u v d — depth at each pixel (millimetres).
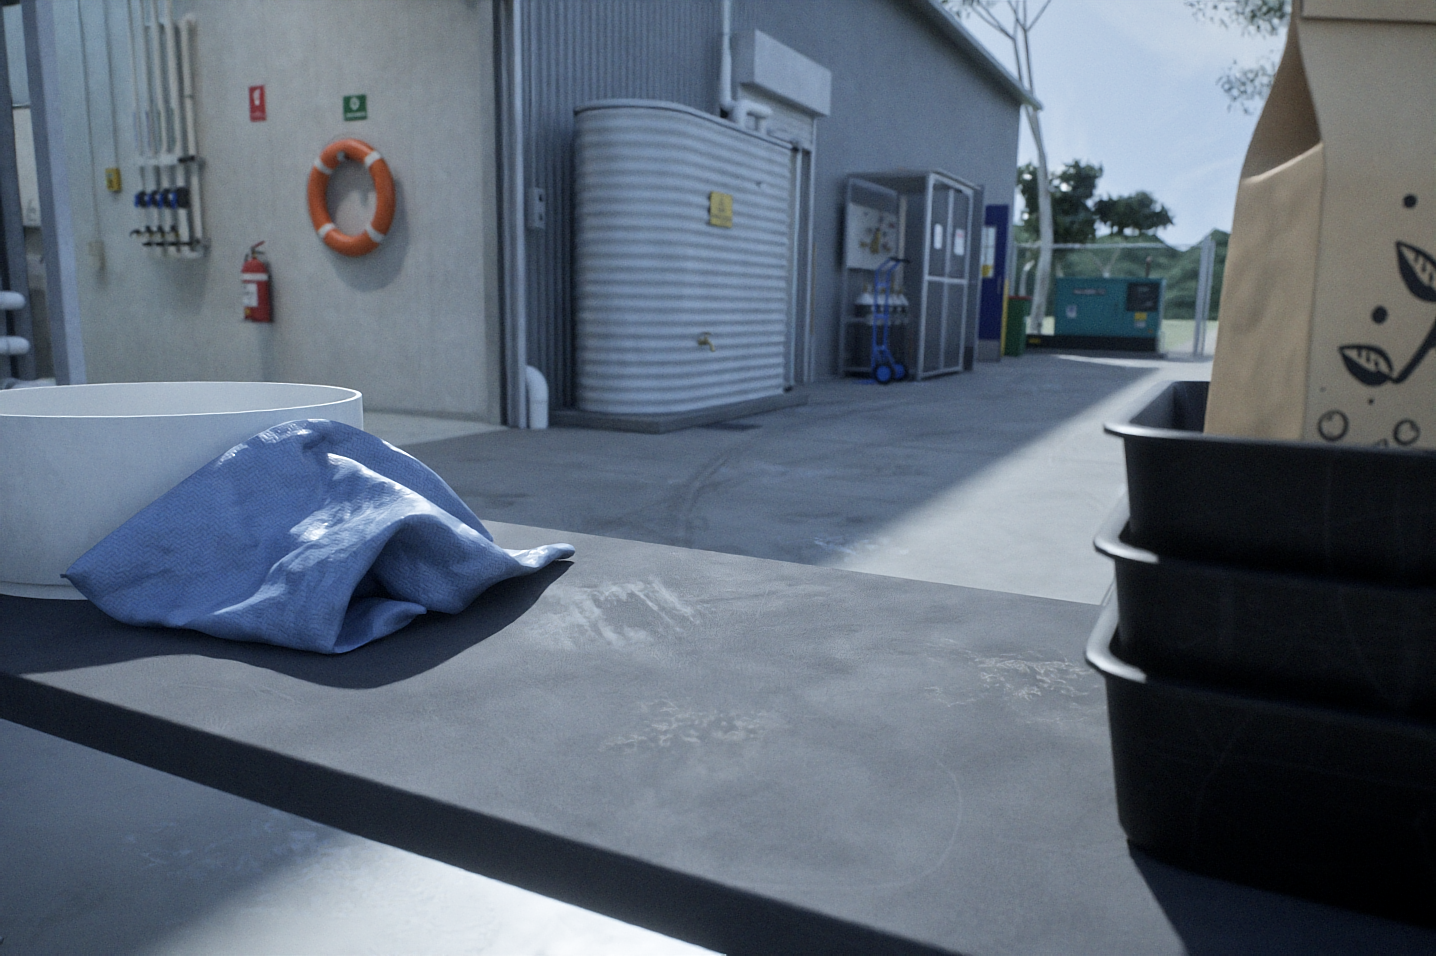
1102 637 418
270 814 1500
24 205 8949
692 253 6104
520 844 422
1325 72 382
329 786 469
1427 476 329
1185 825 385
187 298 7305
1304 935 356
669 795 448
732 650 636
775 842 411
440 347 6344
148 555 658
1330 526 346
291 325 6886
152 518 664
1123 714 390
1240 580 351
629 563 842
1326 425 380
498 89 5763
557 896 417
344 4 6284
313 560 629
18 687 572
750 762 482
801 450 5328
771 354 7265
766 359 7212
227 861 1374
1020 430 6382
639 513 3672
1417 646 339
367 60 6268
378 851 1406
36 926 1226
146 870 1349
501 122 5844
